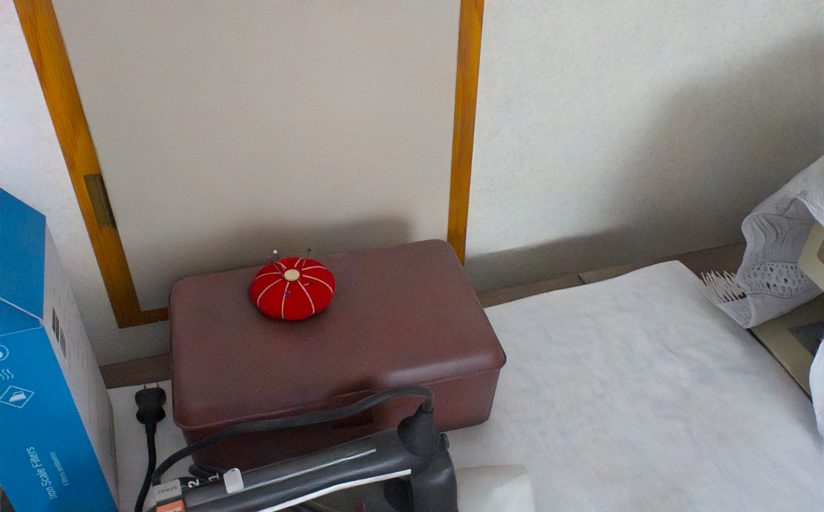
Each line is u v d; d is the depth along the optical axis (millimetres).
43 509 633
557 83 875
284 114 761
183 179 774
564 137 927
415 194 871
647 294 903
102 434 663
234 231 831
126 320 885
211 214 809
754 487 701
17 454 587
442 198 886
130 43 675
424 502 558
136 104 711
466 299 733
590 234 1045
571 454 726
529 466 715
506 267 1037
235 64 715
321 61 738
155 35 677
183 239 818
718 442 739
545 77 865
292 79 741
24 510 627
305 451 701
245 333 694
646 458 723
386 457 537
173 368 682
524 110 885
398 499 575
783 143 1043
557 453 726
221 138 758
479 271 1027
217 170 779
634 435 745
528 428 749
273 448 685
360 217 869
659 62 898
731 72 939
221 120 746
